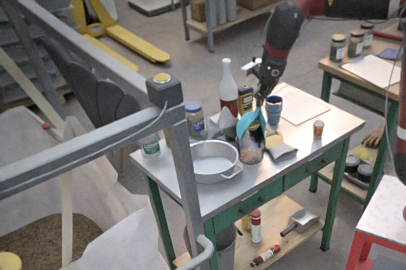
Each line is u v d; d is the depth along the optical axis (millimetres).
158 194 1895
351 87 2217
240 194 1542
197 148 1667
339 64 2157
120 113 2733
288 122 1851
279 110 1785
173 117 913
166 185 1590
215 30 4336
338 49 2120
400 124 1192
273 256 2225
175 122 925
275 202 2516
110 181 1351
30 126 1654
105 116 2752
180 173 1039
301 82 3898
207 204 1508
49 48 2448
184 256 2250
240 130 1531
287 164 1648
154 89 864
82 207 2025
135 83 977
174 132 943
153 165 1678
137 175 3053
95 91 2596
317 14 1265
